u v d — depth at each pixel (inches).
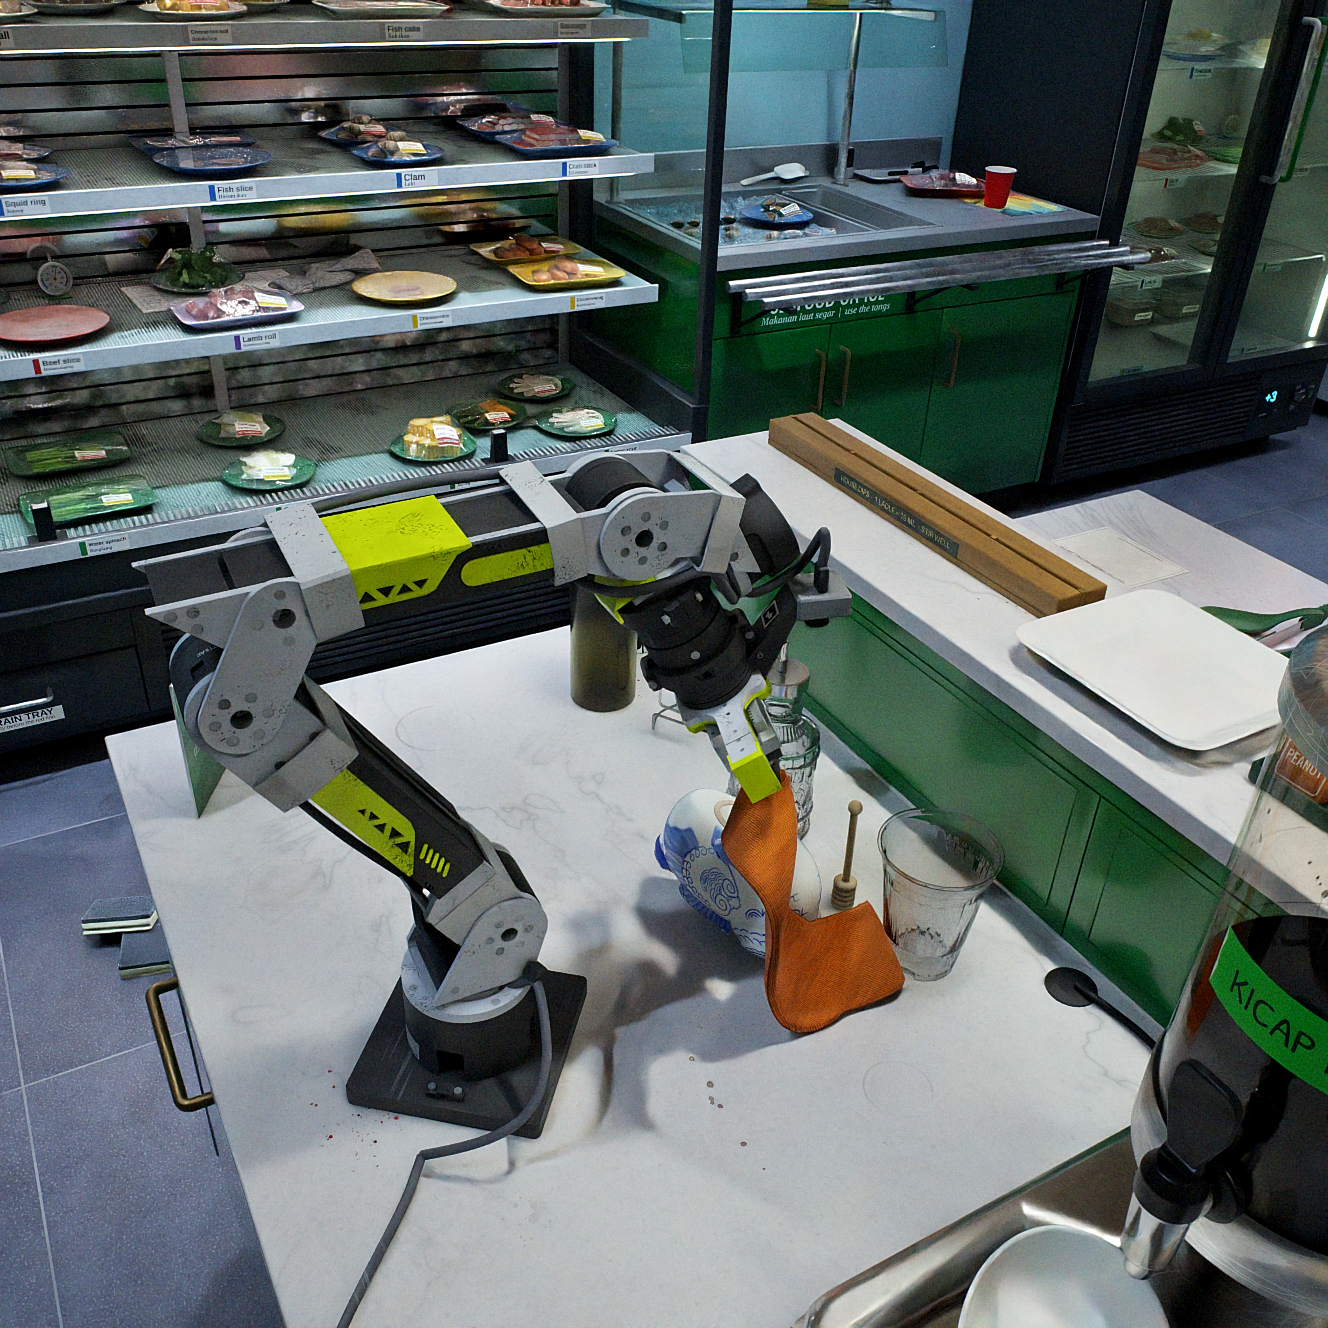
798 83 135.65
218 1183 68.80
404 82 110.23
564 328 129.37
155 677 98.64
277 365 116.79
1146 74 123.27
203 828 44.76
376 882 42.77
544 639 56.70
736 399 118.67
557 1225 32.20
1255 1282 24.11
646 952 40.51
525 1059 35.88
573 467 30.24
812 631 50.77
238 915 41.16
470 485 103.71
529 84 115.67
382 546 26.98
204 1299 63.21
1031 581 43.92
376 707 51.61
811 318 118.38
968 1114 35.65
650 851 44.71
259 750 27.49
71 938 83.83
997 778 42.72
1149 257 124.50
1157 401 149.23
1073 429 144.25
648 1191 33.15
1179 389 150.17
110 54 98.43
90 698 96.65
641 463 31.10
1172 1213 22.66
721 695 32.53
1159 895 37.38
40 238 102.20
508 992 34.46
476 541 27.29
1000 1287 27.83
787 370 119.97
